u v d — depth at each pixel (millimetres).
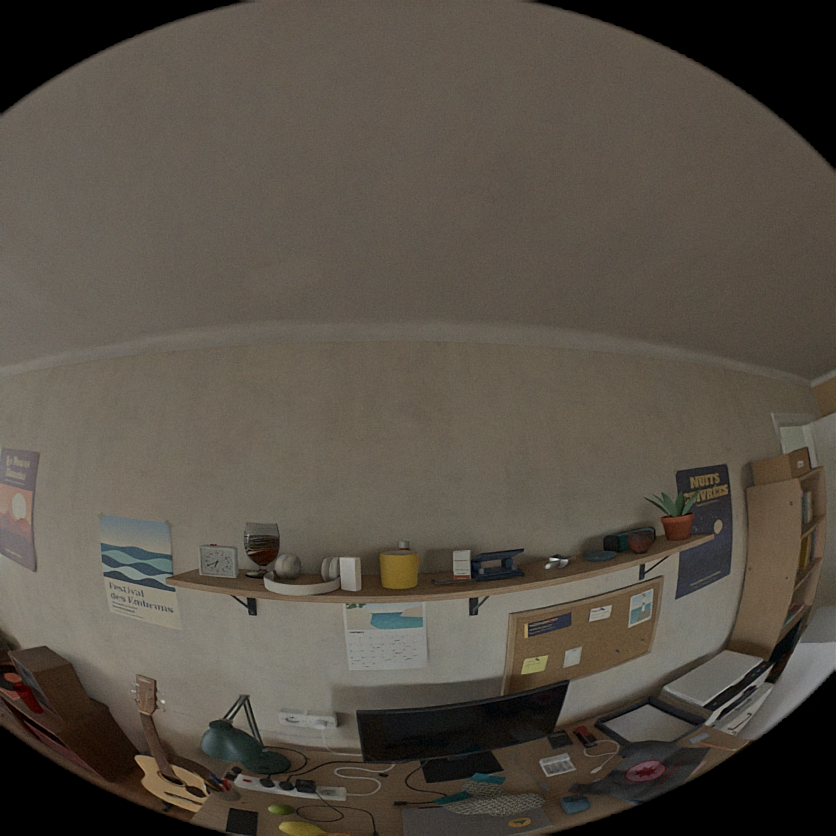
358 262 715
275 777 237
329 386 945
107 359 965
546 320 967
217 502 802
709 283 616
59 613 568
